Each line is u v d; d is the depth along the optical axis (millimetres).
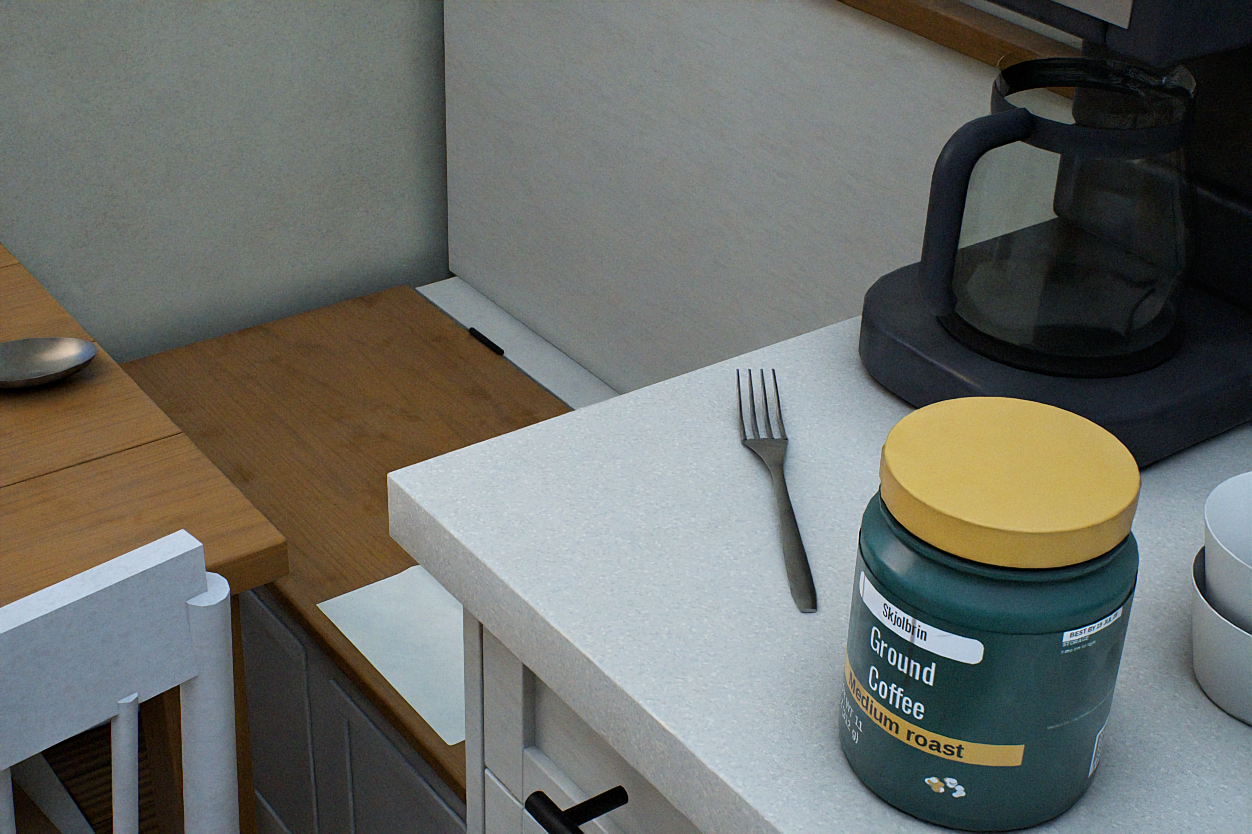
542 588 857
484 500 918
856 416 996
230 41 1877
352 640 1549
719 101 1636
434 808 1503
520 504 916
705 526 904
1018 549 663
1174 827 733
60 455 1241
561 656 837
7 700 887
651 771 798
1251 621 761
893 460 695
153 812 2031
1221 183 1011
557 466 946
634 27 1709
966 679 687
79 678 913
